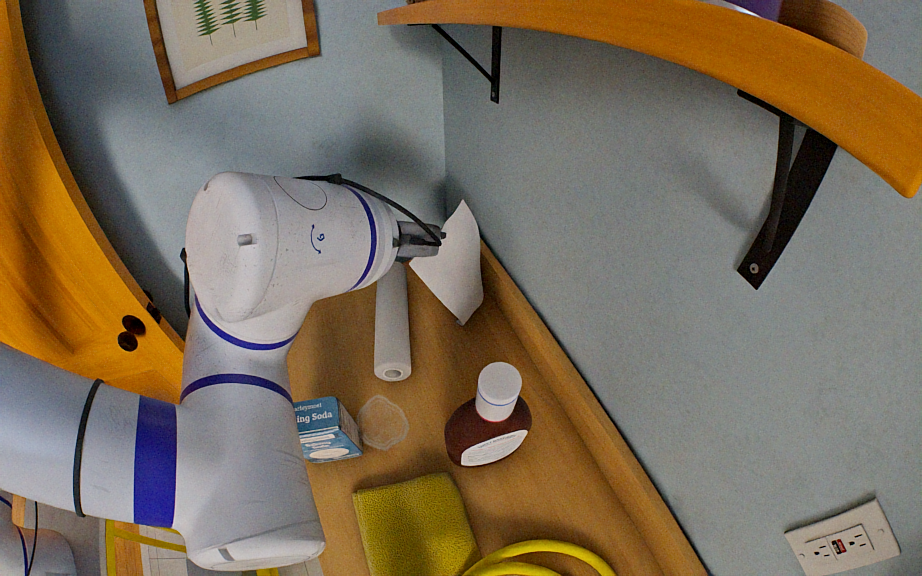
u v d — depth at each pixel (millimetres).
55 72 210
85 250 359
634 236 318
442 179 843
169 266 644
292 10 418
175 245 622
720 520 247
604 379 437
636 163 282
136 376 614
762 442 200
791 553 146
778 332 181
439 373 569
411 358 590
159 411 135
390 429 495
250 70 454
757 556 187
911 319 72
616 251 351
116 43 274
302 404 394
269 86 513
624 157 294
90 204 429
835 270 127
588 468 443
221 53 409
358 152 702
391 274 651
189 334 217
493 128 526
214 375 188
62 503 59
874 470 87
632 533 362
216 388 182
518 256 591
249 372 206
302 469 193
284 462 178
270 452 174
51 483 56
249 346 214
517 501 415
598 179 342
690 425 291
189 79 408
